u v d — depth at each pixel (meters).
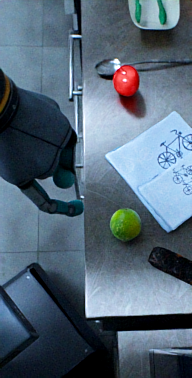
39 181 1.565
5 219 1.508
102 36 0.680
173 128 0.622
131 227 0.526
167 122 0.623
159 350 0.420
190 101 0.653
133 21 0.662
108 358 1.385
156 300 0.550
